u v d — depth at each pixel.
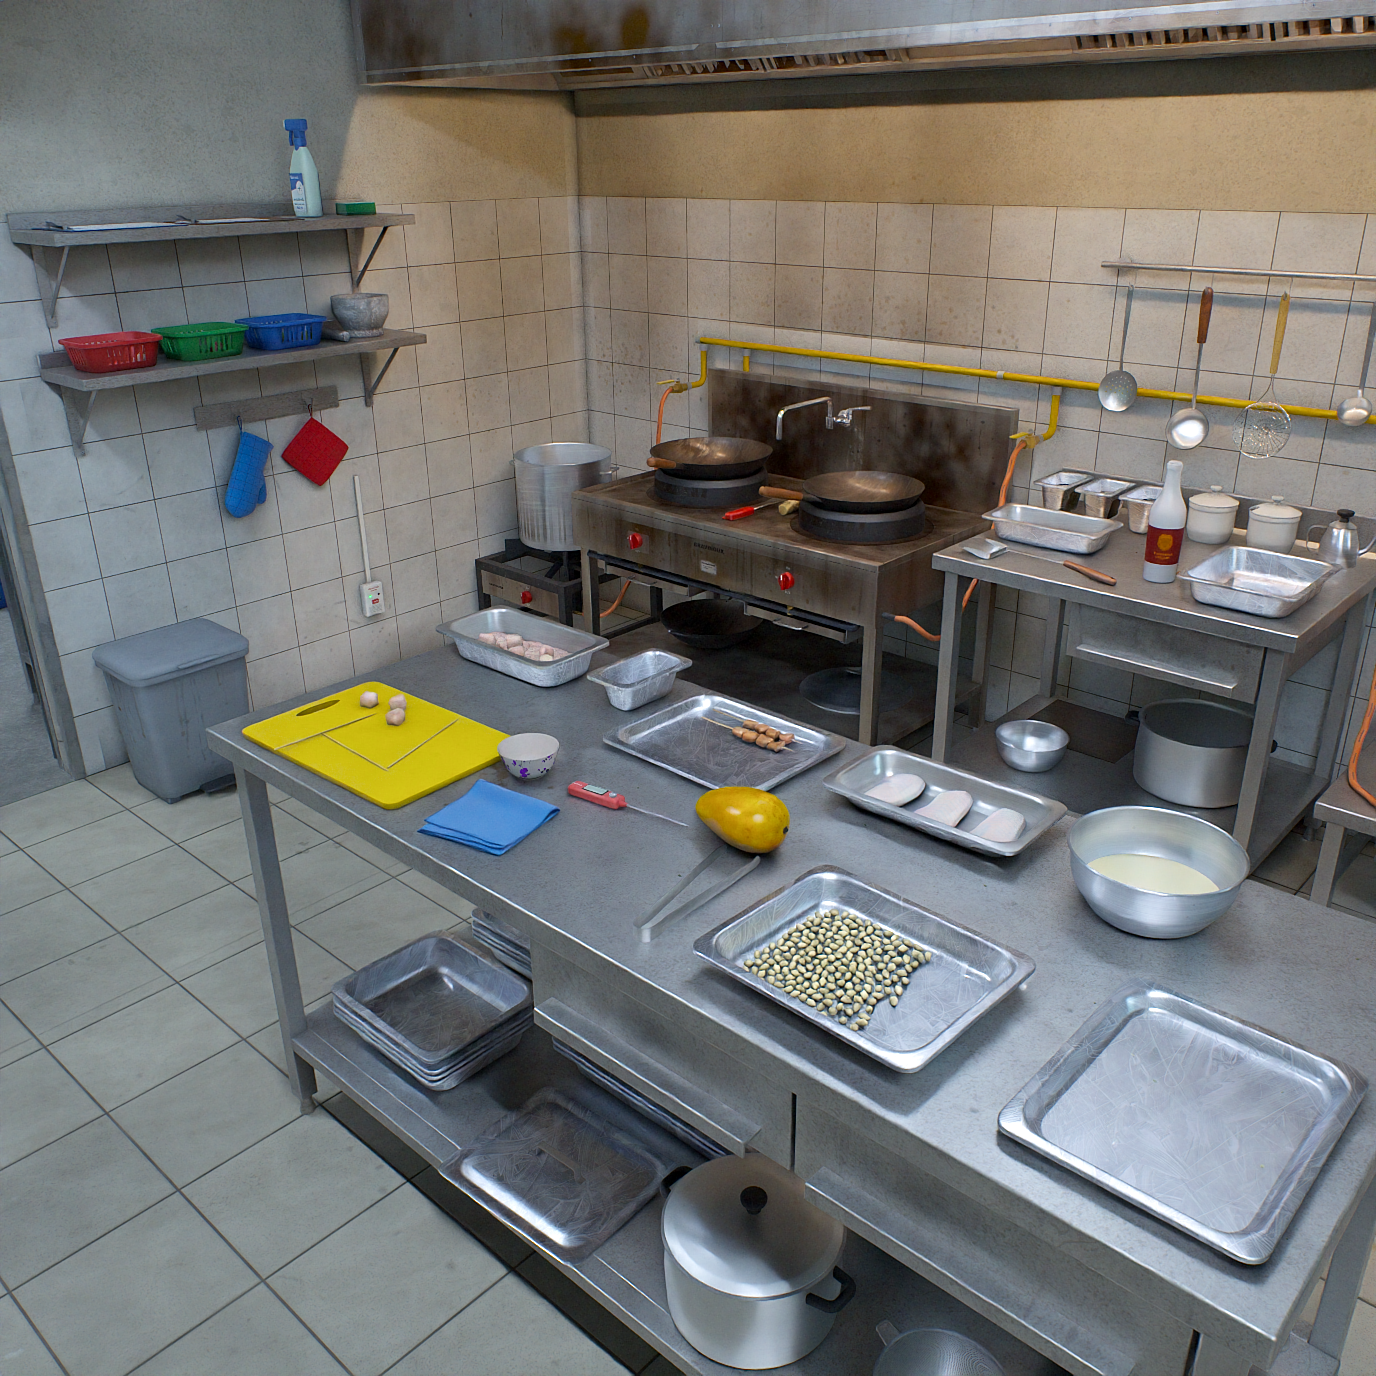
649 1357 1.969
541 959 1.679
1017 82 3.409
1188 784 3.135
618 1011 1.590
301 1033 2.395
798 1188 1.808
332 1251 2.165
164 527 3.801
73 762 3.782
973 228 3.625
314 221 3.602
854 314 3.989
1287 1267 1.094
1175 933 1.522
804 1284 1.673
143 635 3.667
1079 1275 1.190
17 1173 2.339
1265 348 3.186
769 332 4.241
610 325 4.742
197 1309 2.059
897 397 3.862
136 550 3.755
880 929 1.567
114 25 3.333
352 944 3.001
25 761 3.925
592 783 1.941
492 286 4.468
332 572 4.286
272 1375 1.947
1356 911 3.085
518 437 4.740
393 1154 2.372
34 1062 2.624
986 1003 1.372
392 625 4.534
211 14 3.509
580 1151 2.093
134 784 3.774
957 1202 1.274
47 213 3.318
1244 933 1.555
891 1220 1.332
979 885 1.662
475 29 3.407
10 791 3.741
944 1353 1.684
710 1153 2.059
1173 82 3.142
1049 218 3.464
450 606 4.712
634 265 4.566
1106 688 3.787
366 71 3.770
